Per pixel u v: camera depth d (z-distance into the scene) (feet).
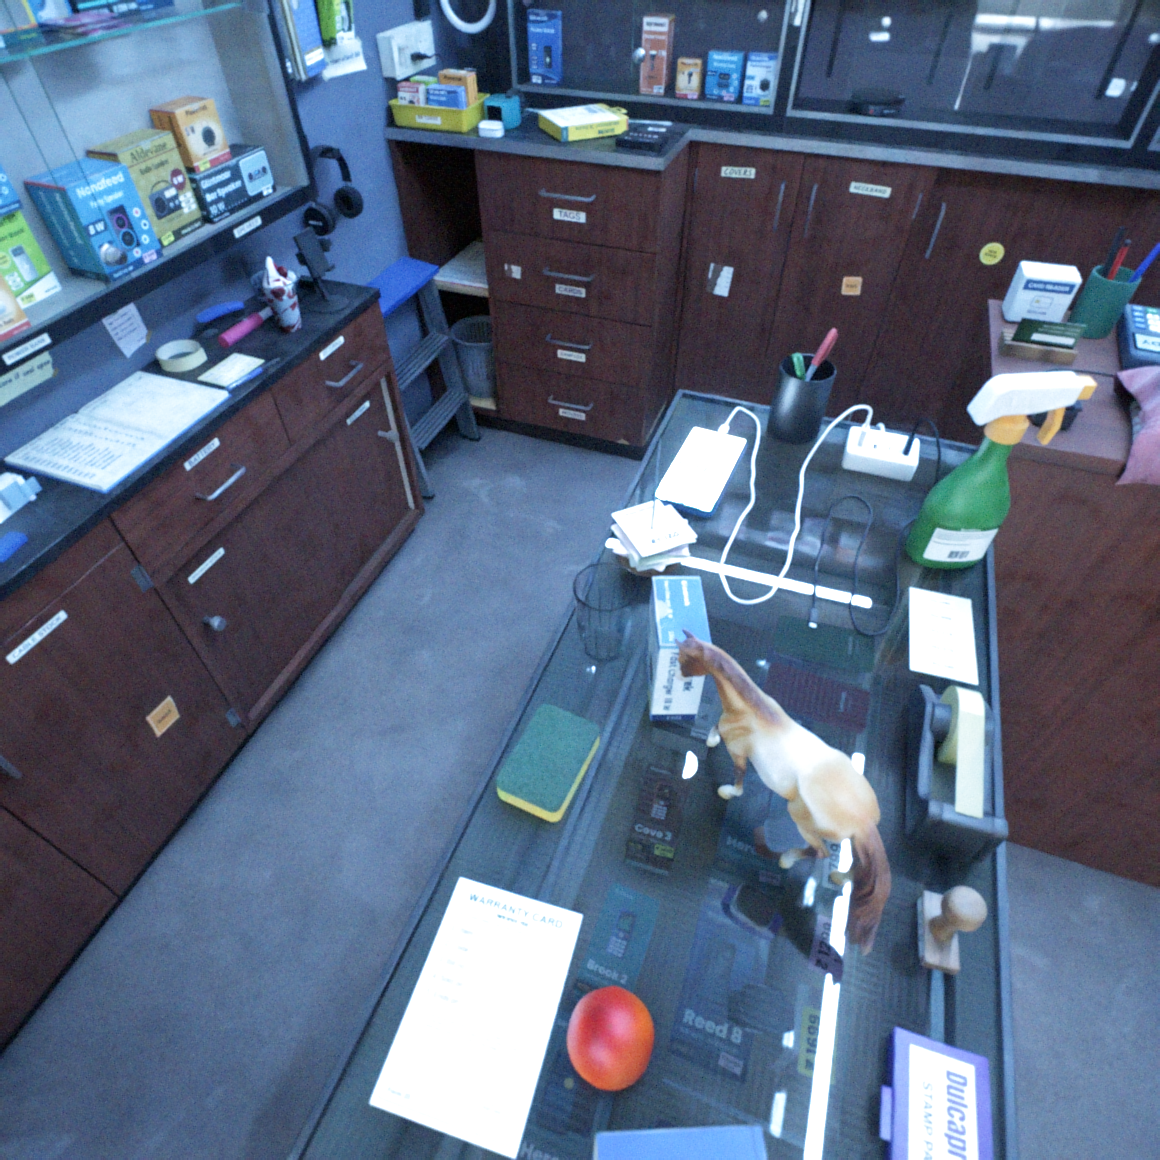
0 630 3.362
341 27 5.220
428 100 6.098
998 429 2.212
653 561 2.509
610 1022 1.464
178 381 4.445
